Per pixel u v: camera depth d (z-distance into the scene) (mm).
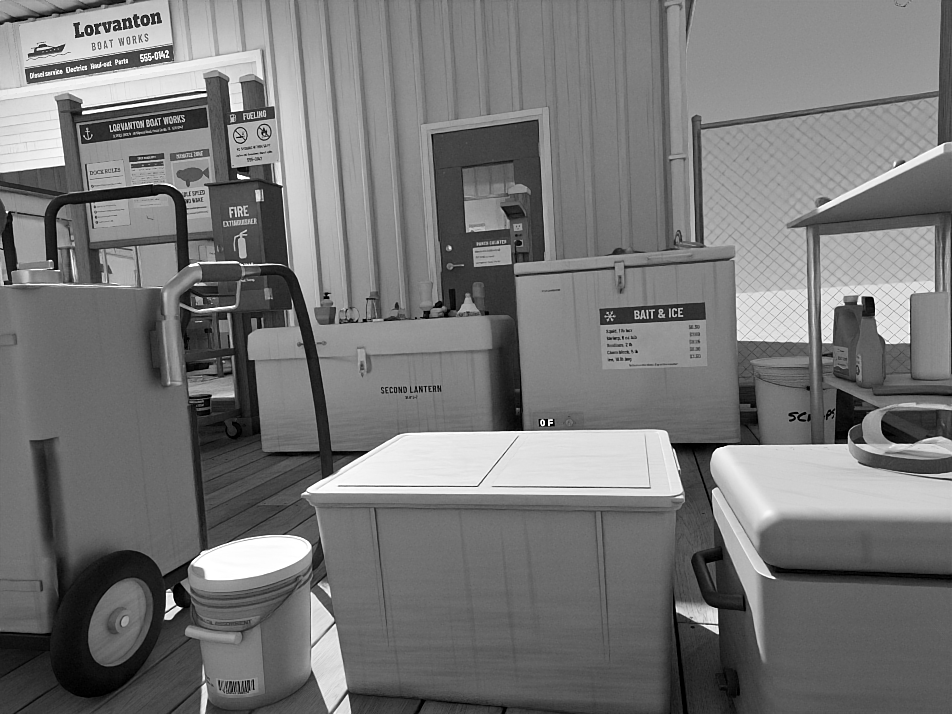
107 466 1285
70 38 5742
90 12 5670
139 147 3854
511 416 3331
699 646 1250
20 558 1191
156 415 1414
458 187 5004
